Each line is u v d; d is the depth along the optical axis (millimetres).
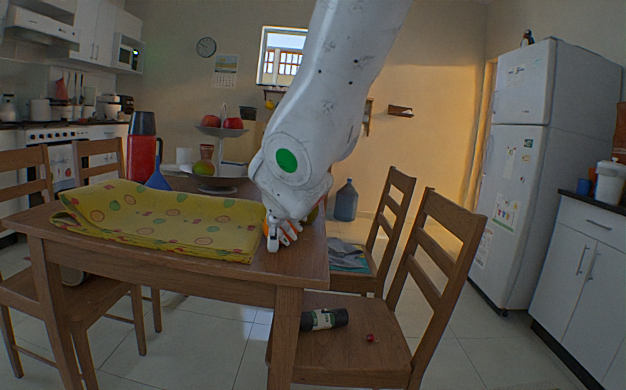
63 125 2222
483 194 2195
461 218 772
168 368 1184
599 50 1671
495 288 1856
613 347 961
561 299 1386
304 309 1019
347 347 841
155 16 3573
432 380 1268
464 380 1259
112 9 2906
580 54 1457
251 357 1349
